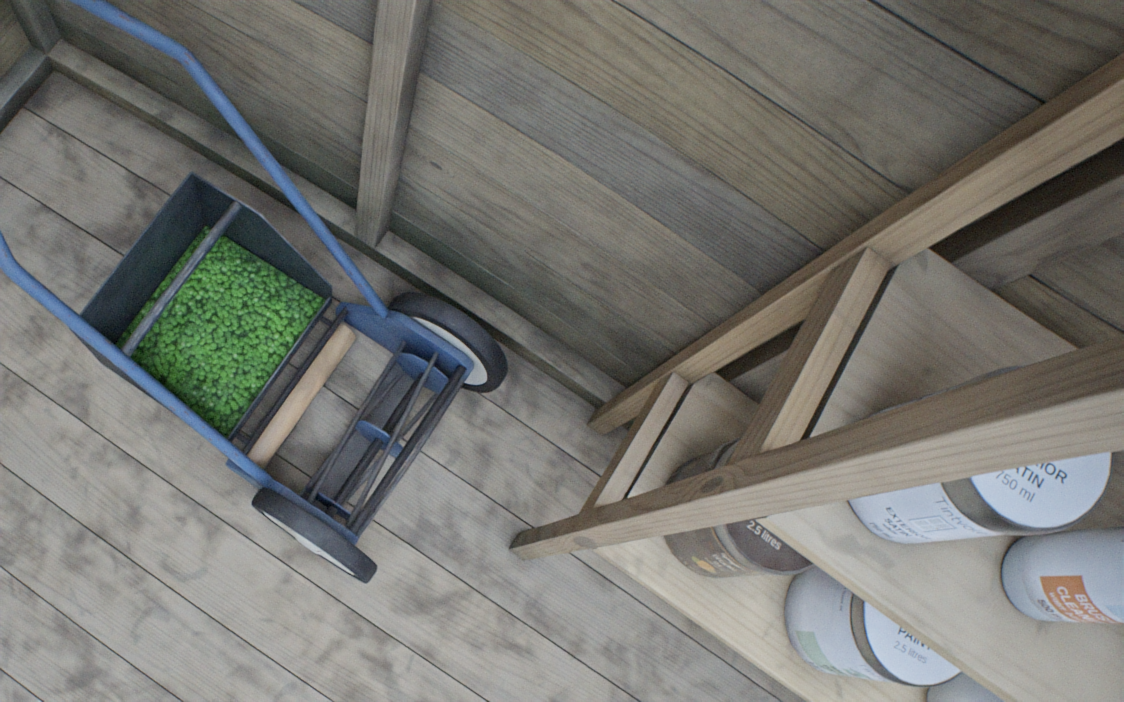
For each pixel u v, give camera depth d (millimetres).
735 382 953
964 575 551
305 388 1247
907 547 553
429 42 807
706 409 955
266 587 1256
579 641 1251
